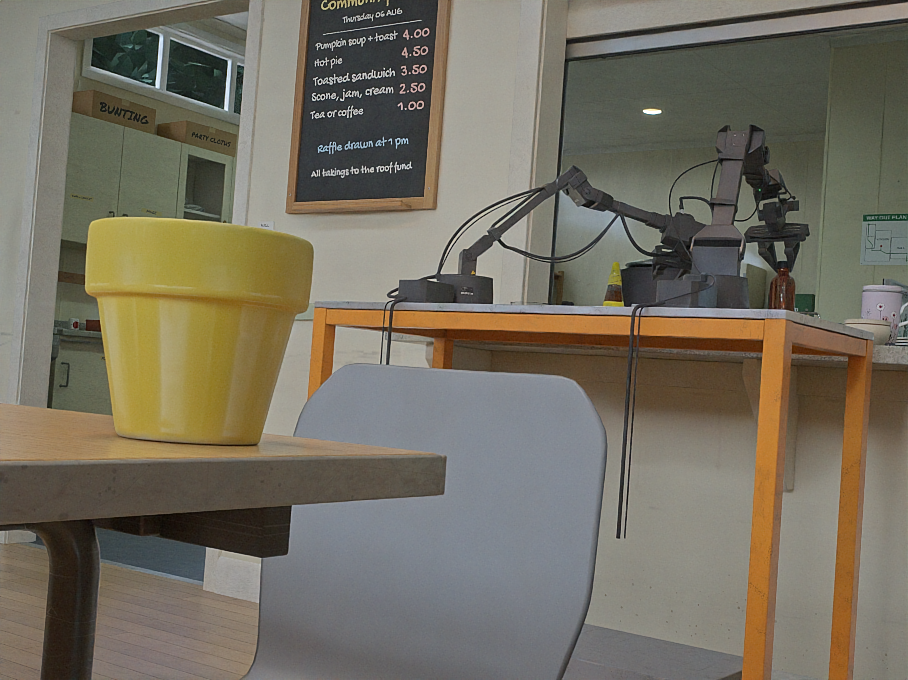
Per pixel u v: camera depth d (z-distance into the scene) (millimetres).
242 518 562
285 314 525
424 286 2443
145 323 497
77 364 6138
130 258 491
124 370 506
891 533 2654
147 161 6615
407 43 3547
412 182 3499
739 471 2869
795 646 2761
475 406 1145
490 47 3385
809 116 8778
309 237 3740
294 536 1203
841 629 2251
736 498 2868
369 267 3589
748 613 1910
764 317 1929
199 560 4474
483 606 1074
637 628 2995
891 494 2659
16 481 373
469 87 3418
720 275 2183
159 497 422
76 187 6224
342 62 3693
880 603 2657
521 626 1047
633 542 3018
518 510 1085
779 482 1912
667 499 2973
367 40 3640
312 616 1164
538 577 1053
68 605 572
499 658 1049
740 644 2837
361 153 3622
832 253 6840
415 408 1181
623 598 3024
